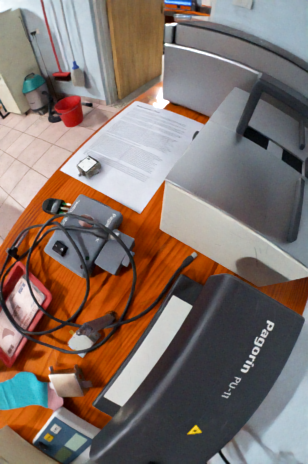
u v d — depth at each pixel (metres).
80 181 0.357
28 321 0.260
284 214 0.169
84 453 0.146
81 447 0.151
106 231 0.275
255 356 0.133
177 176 0.182
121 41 1.041
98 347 0.258
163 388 0.127
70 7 0.573
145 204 0.338
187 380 0.129
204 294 0.181
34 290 0.279
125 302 0.284
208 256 0.291
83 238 0.287
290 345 0.133
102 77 1.302
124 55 1.207
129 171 0.362
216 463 0.137
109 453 0.094
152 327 0.251
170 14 1.406
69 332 0.254
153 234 0.320
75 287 0.290
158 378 0.139
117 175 0.359
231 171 0.185
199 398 0.121
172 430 0.108
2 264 0.299
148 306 0.282
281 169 0.190
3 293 0.268
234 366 0.131
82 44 0.966
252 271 0.242
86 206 0.305
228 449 0.156
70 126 1.505
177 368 0.134
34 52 1.118
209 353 0.137
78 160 0.375
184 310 0.258
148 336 0.246
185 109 0.438
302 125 0.214
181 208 0.212
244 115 0.176
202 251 0.288
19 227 0.325
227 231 0.196
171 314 0.256
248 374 0.127
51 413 0.204
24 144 1.479
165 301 0.265
